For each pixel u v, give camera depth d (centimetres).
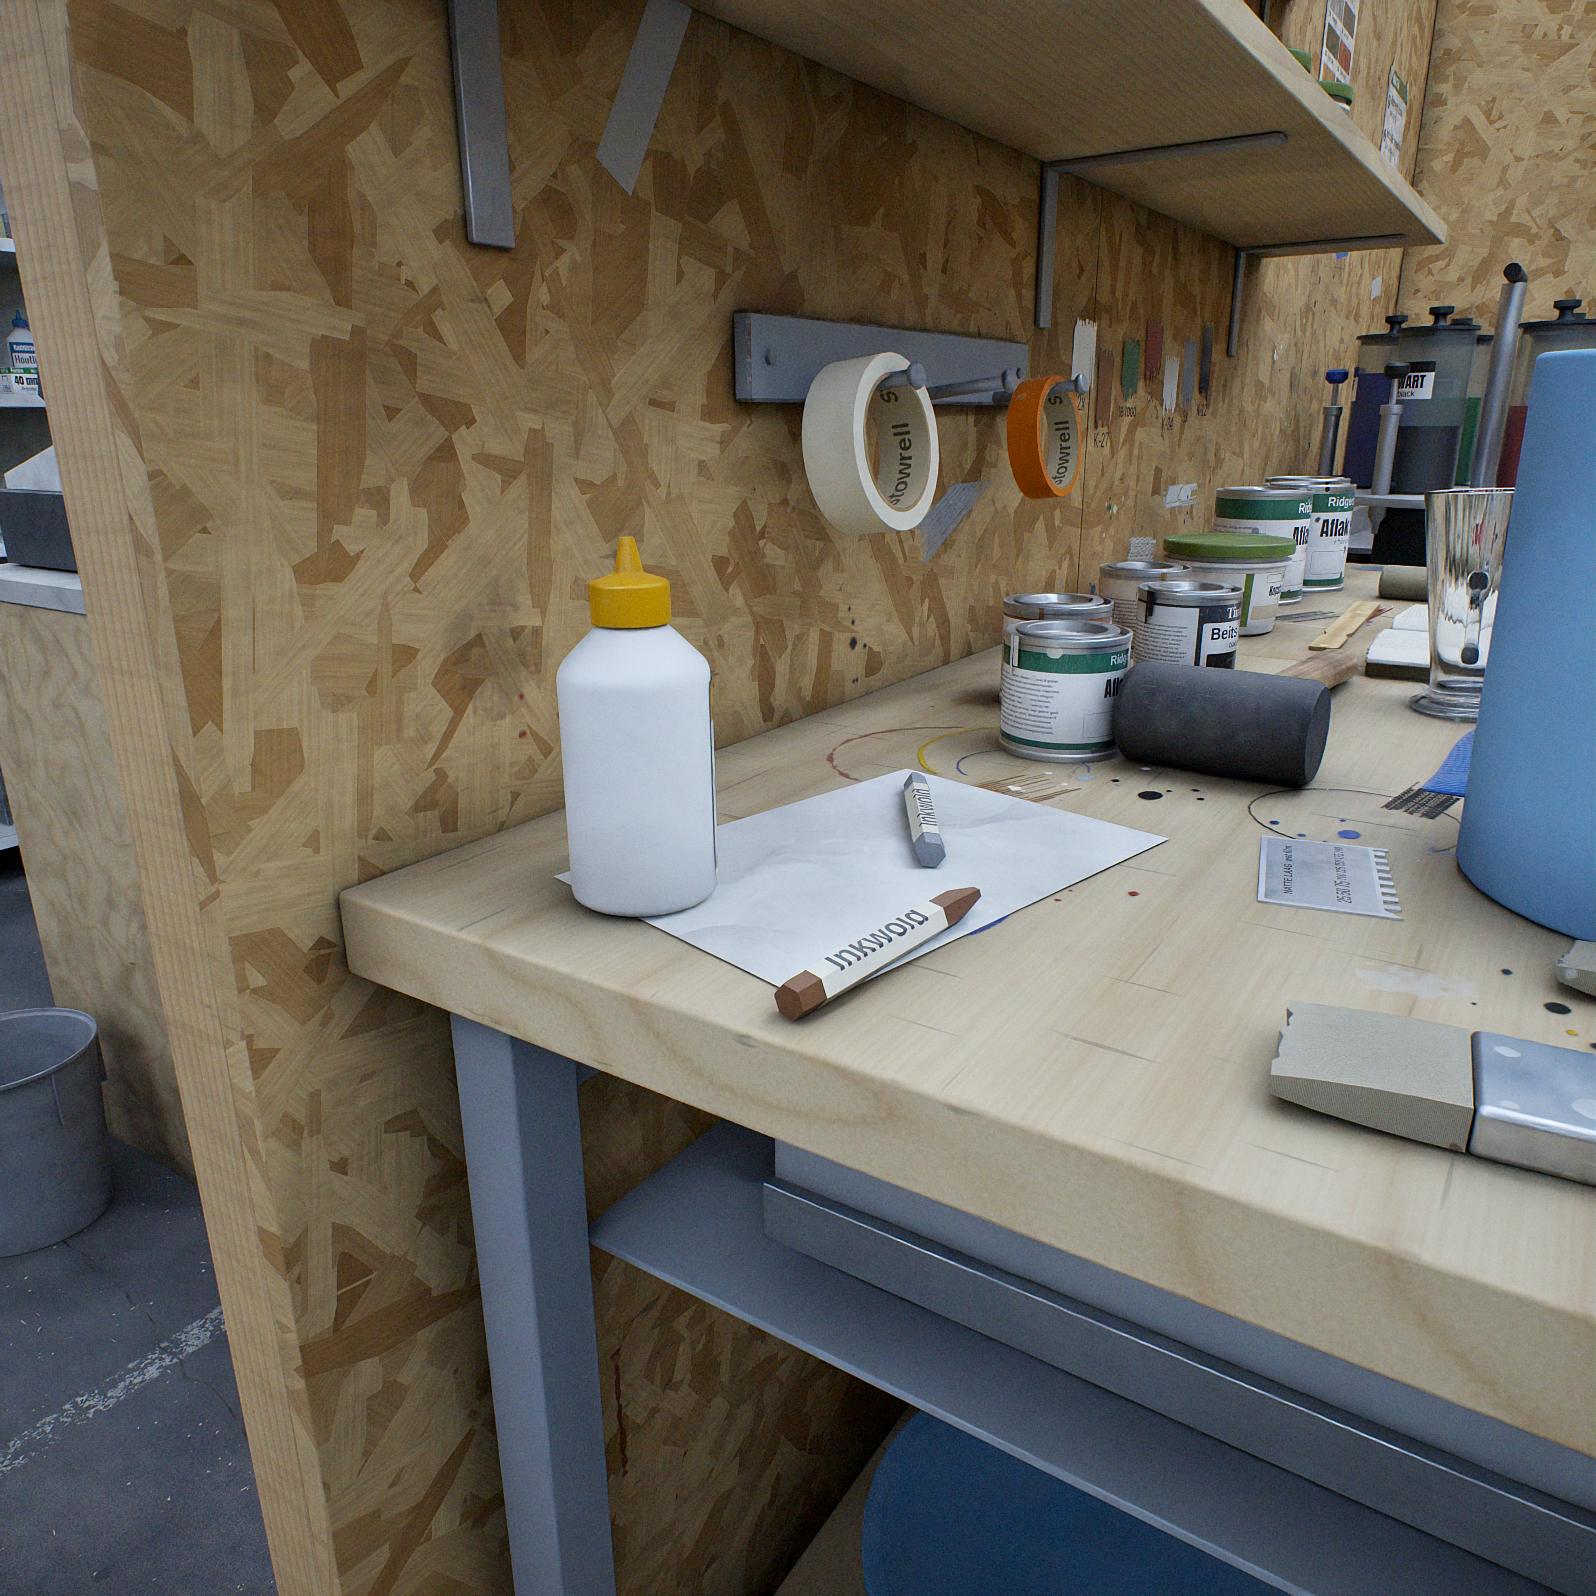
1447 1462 39.5
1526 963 43.1
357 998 52.9
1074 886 50.6
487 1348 59.4
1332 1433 41.3
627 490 62.2
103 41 38.3
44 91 39.2
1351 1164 31.6
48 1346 145.2
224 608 44.8
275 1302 53.5
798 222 70.9
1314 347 192.3
